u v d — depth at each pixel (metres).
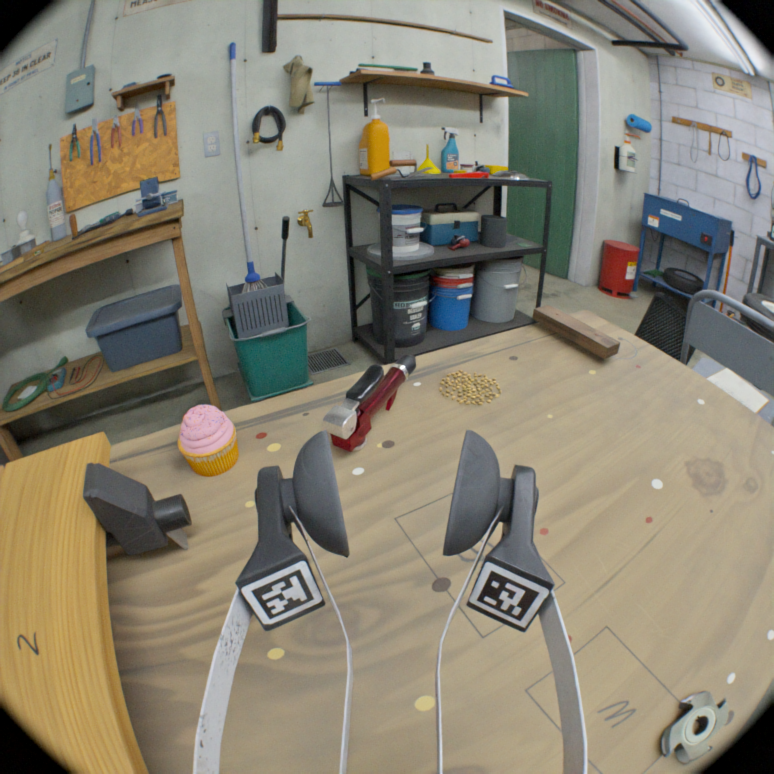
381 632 0.238
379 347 1.970
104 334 1.284
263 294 1.650
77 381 1.331
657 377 0.492
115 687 0.131
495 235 1.864
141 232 1.115
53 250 0.941
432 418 0.439
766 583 0.193
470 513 0.103
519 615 0.089
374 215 1.917
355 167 1.746
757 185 1.758
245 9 1.082
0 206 0.964
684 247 2.712
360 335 2.085
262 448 0.403
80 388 1.290
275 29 1.164
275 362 1.586
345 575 0.279
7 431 1.170
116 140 1.152
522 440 0.402
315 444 0.115
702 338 0.786
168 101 1.191
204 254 1.625
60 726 0.083
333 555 0.295
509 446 0.395
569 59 2.094
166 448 0.400
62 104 0.915
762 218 1.842
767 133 1.398
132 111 1.131
